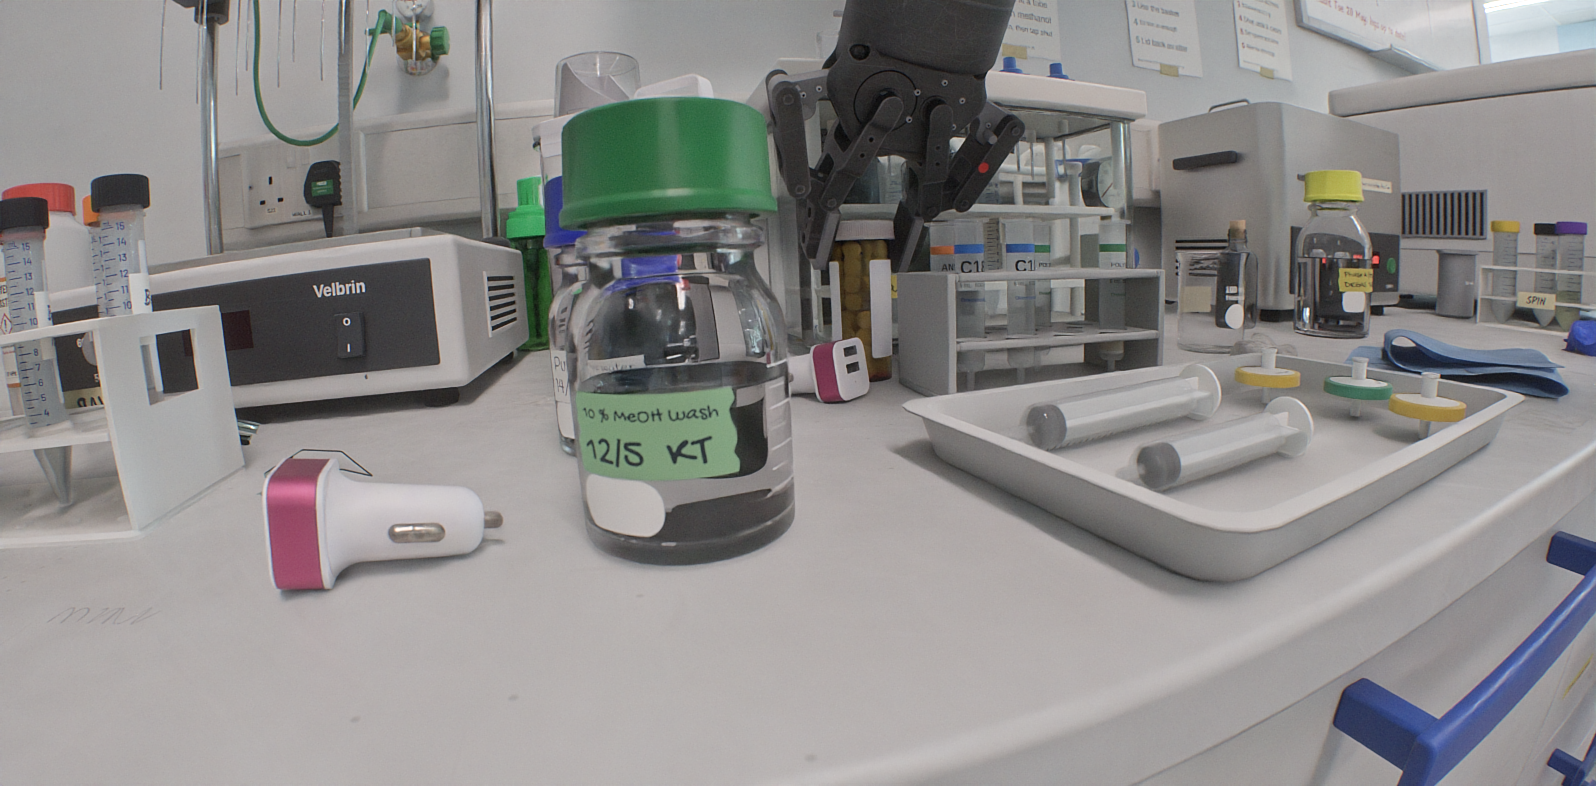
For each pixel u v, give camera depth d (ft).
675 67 2.329
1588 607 0.510
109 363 0.500
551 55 2.221
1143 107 1.360
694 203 0.443
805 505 0.608
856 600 0.427
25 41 1.630
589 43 2.244
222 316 1.016
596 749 0.288
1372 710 0.482
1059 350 1.479
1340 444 0.611
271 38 1.952
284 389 1.073
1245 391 0.906
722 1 2.321
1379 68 3.203
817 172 1.087
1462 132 1.892
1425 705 0.611
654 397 0.457
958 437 0.650
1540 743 0.970
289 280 1.040
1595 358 0.980
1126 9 2.701
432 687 0.333
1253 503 0.491
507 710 0.316
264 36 1.943
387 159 1.994
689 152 0.440
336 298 1.067
